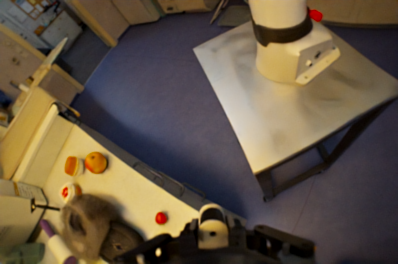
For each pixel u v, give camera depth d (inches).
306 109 13.64
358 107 11.66
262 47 14.22
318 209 33.06
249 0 11.07
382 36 42.16
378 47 41.32
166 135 58.53
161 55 79.77
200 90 61.23
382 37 42.04
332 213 31.28
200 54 21.51
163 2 89.52
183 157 52.66
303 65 13.86
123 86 80.95
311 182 36.36
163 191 15.42
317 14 10.84
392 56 38.66
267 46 13.54
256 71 17.24
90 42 137.25
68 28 155.58
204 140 52.42
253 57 18.16
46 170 23.75
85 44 141.82
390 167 29.61
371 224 27.22
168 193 15.22
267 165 13.14
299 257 3.49
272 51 13.58
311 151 39.31
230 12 75.70
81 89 97.75
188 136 55.12
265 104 15.36
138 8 90.72
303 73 14.63
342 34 48.26
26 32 135.64
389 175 29.15
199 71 65.47
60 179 22.25
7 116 45.60
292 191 37.41
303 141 12.72
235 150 47.51
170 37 84.20
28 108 31.74
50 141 23.56
